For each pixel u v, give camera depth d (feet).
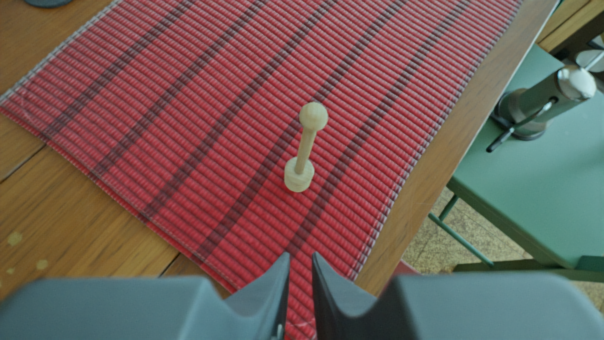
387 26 0.902
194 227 0.676
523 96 1.865
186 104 0.766
